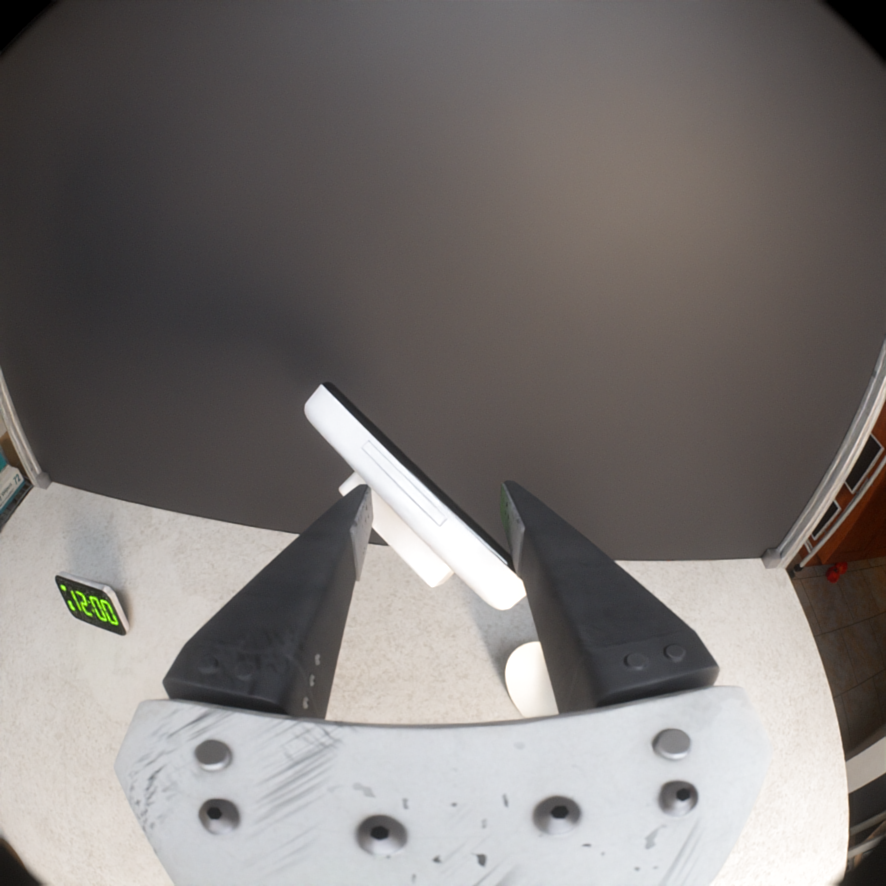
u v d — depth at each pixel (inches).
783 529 21.58
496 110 10.86
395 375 17.41
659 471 19.39
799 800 8.79
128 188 12.13
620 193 12.17
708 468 19.05
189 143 11.31
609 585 3.67
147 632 17.00
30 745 8.65
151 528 22.70
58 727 10.58
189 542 22.34
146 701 2.00
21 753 7.84
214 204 13.07
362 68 9.97
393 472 6.34
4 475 31.38
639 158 11.21
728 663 17.24
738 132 9.46
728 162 10.41
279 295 15.49
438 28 8.87
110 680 14.11
